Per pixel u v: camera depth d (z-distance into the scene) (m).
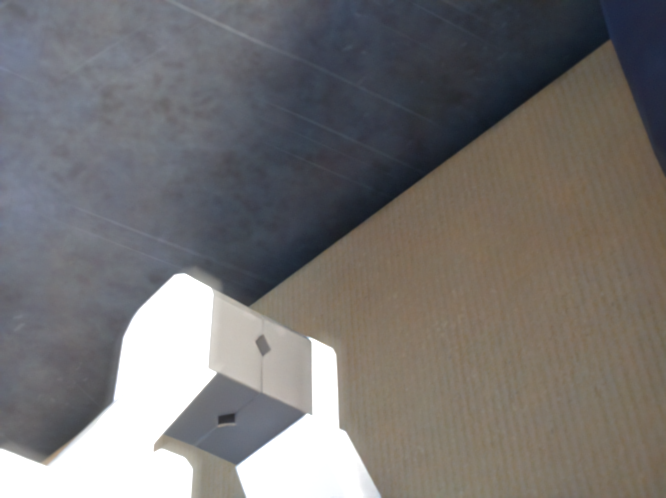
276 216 0.306
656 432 0.192
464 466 0.223
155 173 0.293
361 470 0.156
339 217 0.307
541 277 0.233
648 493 0.187
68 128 0.281
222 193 0.299
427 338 0.252
